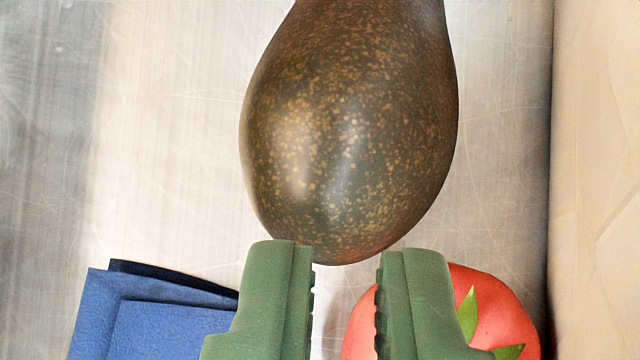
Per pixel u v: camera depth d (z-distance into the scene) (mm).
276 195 230
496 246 290
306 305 133
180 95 297
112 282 276
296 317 130
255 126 233
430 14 253
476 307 245
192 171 295
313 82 226
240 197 294
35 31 300
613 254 199
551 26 295
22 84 299
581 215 237
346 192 225
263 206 236
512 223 291
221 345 120
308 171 224
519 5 296
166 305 273
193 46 298
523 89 294
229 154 295
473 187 292
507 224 291
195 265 292
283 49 239
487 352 122
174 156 295
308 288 139
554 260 266
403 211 235
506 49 295
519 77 294
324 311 290
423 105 232
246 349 119
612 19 211
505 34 295
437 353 120
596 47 223
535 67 294
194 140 296
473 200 292
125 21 299
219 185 294
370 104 223
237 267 292
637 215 184
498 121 293
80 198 295
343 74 225
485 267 290
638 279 182
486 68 295
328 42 232
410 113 228
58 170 296
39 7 300
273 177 229
